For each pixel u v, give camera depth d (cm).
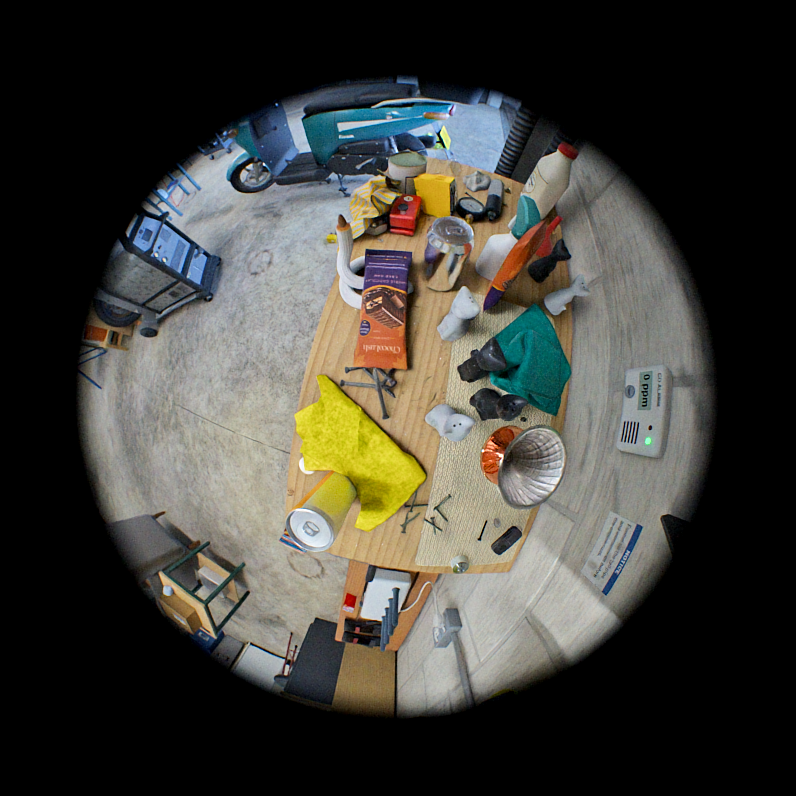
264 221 117.9
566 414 36.6
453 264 26.3
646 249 14.5
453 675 27.9
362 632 68.9
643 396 16.0
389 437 35.0
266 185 113.0
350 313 35.4
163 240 58.6
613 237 20.9
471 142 120.3
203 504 113.7
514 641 21.4
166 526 112.9
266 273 116.8
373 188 27.0
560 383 32.8
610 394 25.1
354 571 69.9
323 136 64.2
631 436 17.1
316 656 74.1
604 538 17.8
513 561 34.5
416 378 35.2
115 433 114.6
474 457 34.5
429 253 26.1
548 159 20.9
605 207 20.4
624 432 18.5
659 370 13.6
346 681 47.2
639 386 16.8
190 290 96.6
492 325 34.9
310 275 116.6
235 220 118.3
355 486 31.8
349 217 117.5
